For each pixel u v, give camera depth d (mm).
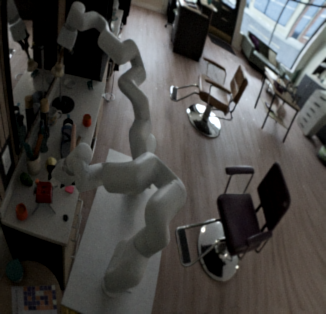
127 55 1064
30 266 1379
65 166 1000
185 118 3277
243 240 1655
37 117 1607
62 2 1593
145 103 1113
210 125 3211
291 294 1799
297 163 3250
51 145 1592
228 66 4718
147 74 3795
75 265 1146
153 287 1117
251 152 3107
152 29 4997
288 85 2977
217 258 2067
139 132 1111
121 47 1052
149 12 5712
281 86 3014
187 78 3944
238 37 5483
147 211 662
